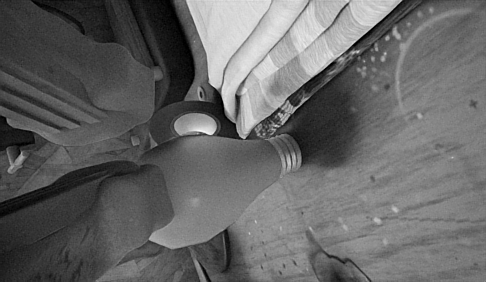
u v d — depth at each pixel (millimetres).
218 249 378
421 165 158
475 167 138
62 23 73
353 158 193
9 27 58
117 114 79
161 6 354
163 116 282
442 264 161
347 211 207
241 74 211
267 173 204
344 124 192
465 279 153
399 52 154
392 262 186
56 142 82
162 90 355
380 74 165
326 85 197
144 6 346
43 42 66
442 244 158
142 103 81
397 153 167
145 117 84
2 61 57
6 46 57
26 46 61
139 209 71
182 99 388
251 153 200
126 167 78
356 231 205
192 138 188
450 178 148
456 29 132
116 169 76
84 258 63
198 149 179
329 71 178
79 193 65
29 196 62
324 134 208
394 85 160
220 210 176
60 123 76
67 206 61
